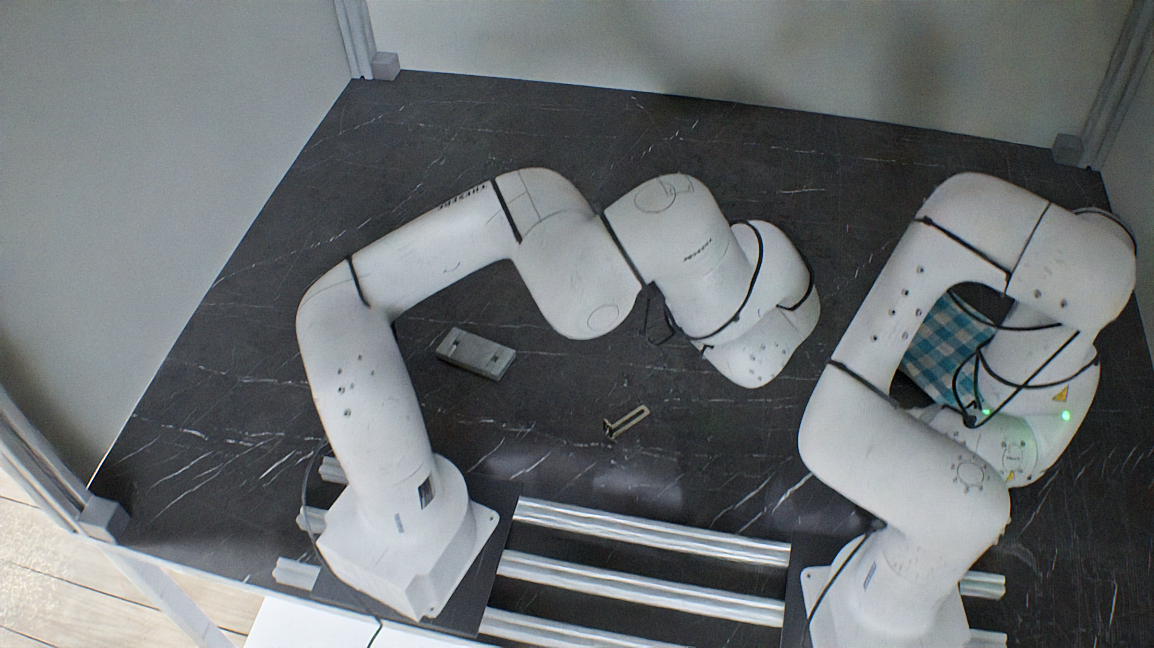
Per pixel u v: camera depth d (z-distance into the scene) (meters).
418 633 0.859
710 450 0.972
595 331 0.690
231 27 1.115
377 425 0.665
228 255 1.208
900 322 0.633
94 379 0.958
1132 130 1.151
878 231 1.192
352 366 0.675
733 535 0.880
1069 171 1.269
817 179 1.269
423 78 1.485
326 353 0.690
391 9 1.416
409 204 1.267
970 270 0.637
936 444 0.605
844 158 1.299
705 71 1.372
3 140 0.766
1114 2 1.095
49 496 0.851
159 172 1.022
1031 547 0.867
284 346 1.098
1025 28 1.169
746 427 0.990
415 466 0.733
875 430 0.617
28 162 0.805
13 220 0.798
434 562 0.787
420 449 0.729
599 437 0.990
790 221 1.211
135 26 0.927
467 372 1.059
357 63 1.476
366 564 0.788
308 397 1.044
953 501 0.583
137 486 0.966
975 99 1.281
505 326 1.105
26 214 0.814
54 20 0.801
